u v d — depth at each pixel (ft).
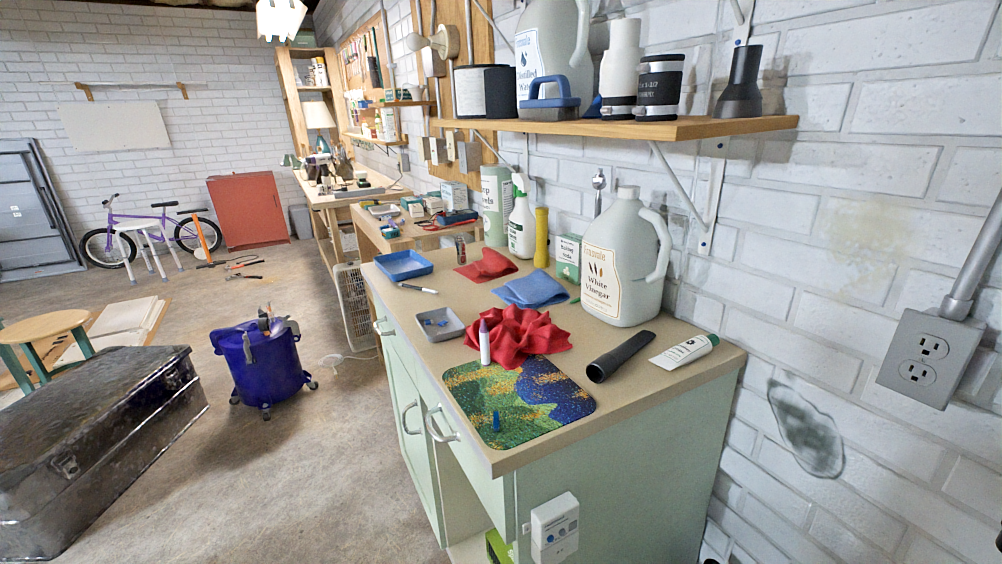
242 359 6.268
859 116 1.882
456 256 4.468
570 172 3.788
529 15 2.827
